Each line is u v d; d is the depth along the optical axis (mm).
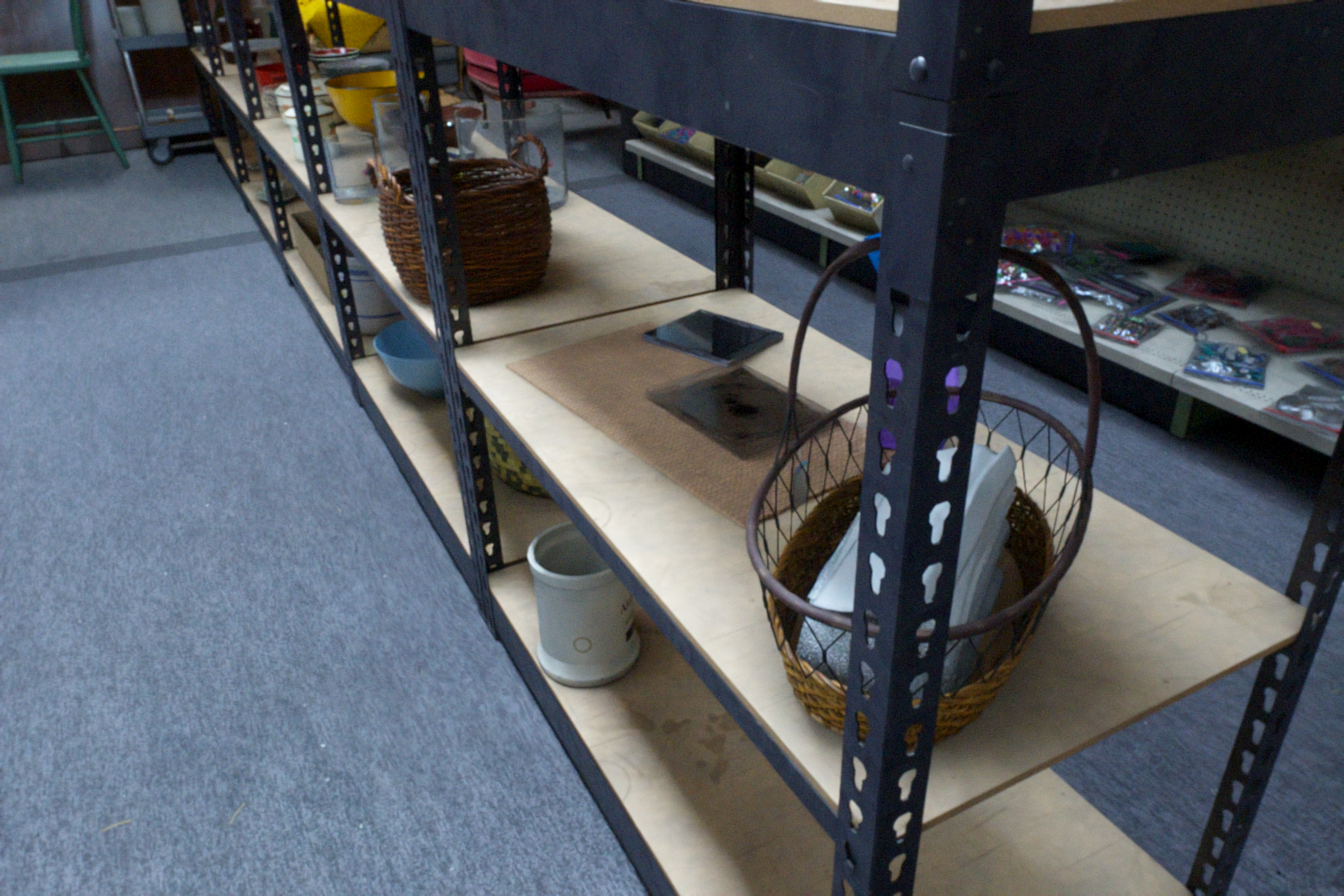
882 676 561
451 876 1167
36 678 1486
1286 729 862
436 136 1207
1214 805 956
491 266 1432
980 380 483
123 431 2177
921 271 443
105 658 1522
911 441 483
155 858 1200
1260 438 2014
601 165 4165
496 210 1404
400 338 2108
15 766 1335
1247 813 907
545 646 1298
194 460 2055
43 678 1486
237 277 3049
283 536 1800
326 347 2554
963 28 390
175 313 2795
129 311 2819
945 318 453
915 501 498
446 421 1958
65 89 4516
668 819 1106
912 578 523
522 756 1326
